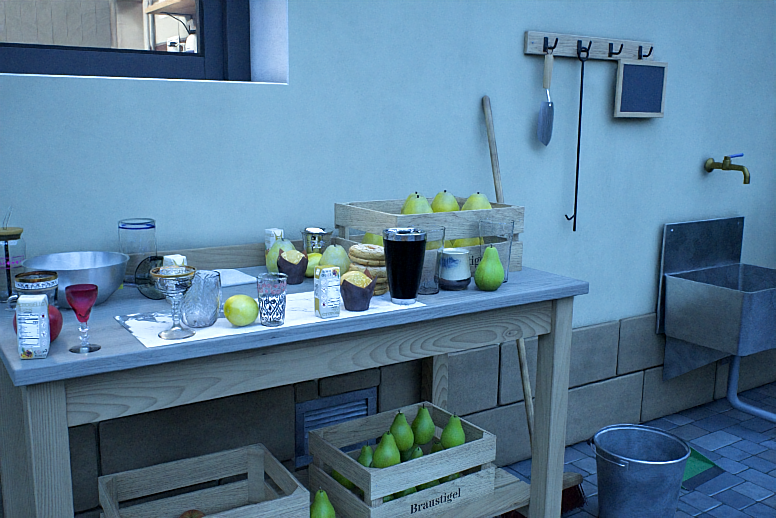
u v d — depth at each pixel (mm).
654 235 2981
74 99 1762
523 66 2481
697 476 2649
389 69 2208
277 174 2070
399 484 1861
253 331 1428
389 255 1618
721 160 3139
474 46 2361
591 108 2681
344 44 2117
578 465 2739
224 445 2094
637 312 3000
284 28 2029
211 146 1958
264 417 2148
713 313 2827
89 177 1808
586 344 2838
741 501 2493
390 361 1659
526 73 2493
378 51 2179
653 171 2917
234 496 1946
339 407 2303
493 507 1996
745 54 3114
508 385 2651
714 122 3074
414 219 1812
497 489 2093
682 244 3035
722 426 3102
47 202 1766
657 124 2886
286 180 2087
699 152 3052
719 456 2824
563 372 1945
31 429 1260
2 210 1718
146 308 1589
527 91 2507
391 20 2186
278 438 2183
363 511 1849
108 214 1845
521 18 2444
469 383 2550
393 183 2279
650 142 2880
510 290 1798
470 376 2548
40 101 1724
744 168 2937
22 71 1942
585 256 2786
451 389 2511
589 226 2772
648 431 2402
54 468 1290
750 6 3081
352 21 2119
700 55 2959
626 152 2816
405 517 1889
